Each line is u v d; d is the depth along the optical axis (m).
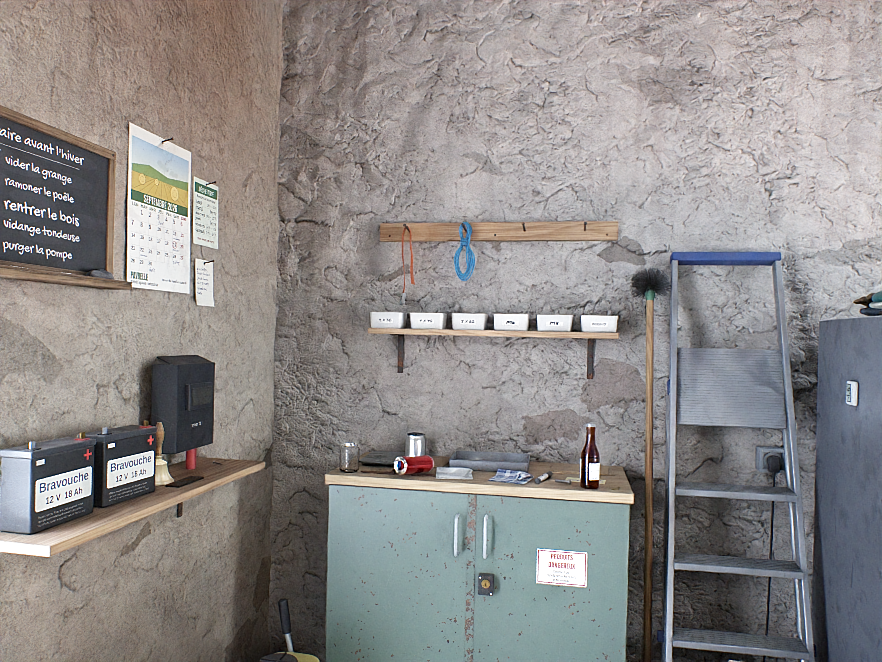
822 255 2.349
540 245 2.541
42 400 1.537
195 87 2.121
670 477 2.199
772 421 2.202
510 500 2.078
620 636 2.012
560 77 2.525
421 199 2.619
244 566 2.514
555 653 2.049
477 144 2.591
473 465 2.294
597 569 2.026
